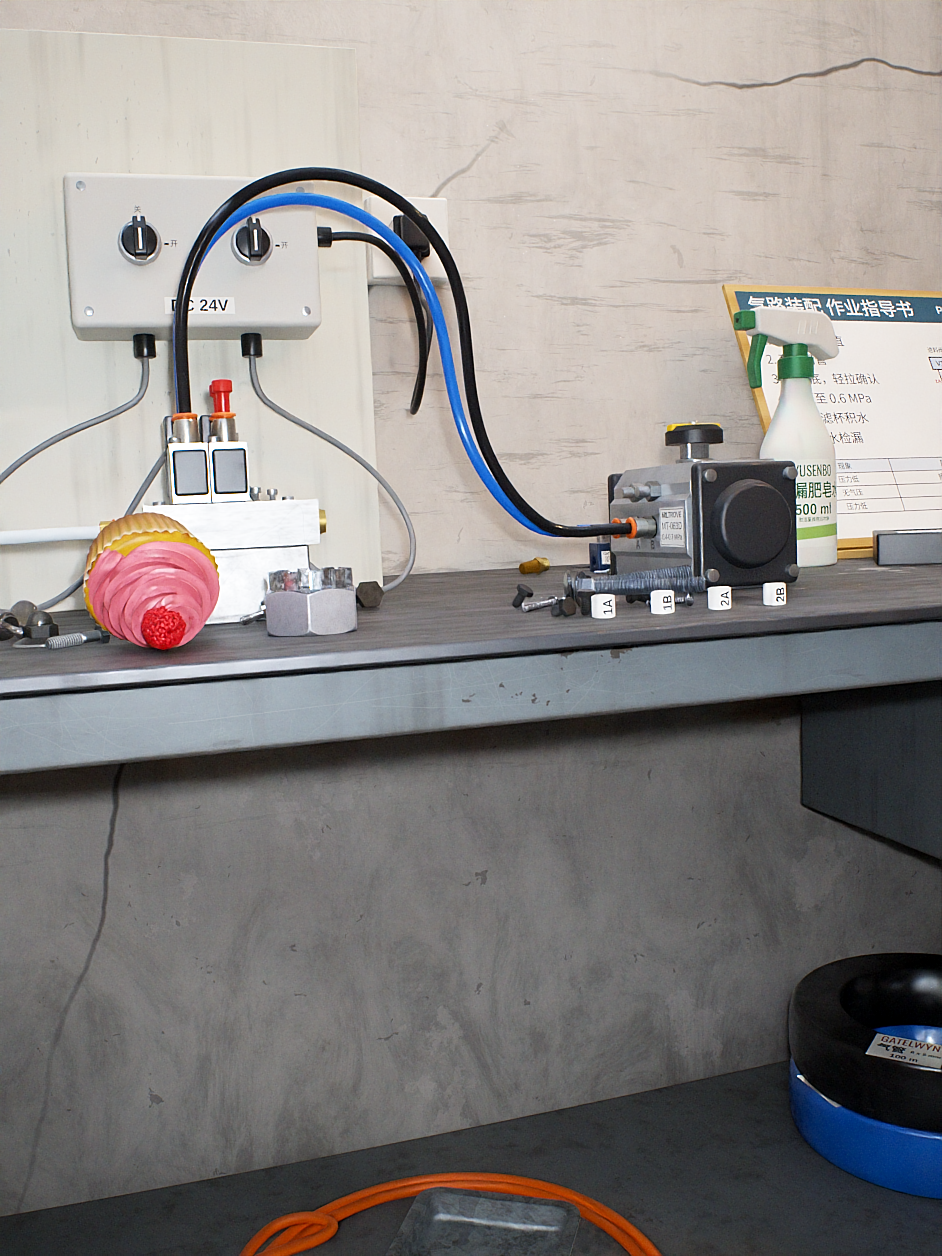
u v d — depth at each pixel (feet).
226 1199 3.648
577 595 1.990
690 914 4.422
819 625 1.845
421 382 3.160
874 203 4.386
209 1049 3.909
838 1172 3.630
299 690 1.719
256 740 1.707
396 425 3.908
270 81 2.836
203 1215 3.562
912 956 4.255
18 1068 3.724
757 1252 3.251
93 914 3.753
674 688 1.905
